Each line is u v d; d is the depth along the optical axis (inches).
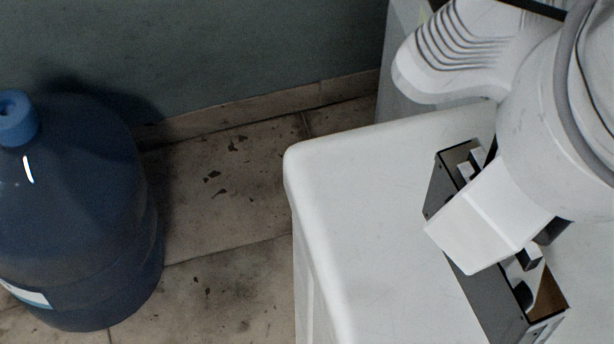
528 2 12.50
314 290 27.26
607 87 9.47
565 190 12.88
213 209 60.61
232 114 60.77
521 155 13.24
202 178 61.30
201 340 57.94
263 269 59.35
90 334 58.05
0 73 48.98
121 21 48.15
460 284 22.86
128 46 50.50
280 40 54.19
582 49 10.17
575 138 10.62
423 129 24.26
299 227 24.49
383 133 24.22
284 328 58.18
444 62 13.25
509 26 13.35
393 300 22.81
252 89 58.54
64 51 49.07
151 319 58.35
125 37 49.62
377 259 23.14
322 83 60.16
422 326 22.62
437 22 13.28
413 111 47.69
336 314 22.91
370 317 22.68
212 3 48.99
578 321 22.67
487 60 13.31
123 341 57.91
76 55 49.77
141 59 52.06
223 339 57.96
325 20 53.41
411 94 13.75
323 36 54.97
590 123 10.86
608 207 12.88
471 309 22.75
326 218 23.47
